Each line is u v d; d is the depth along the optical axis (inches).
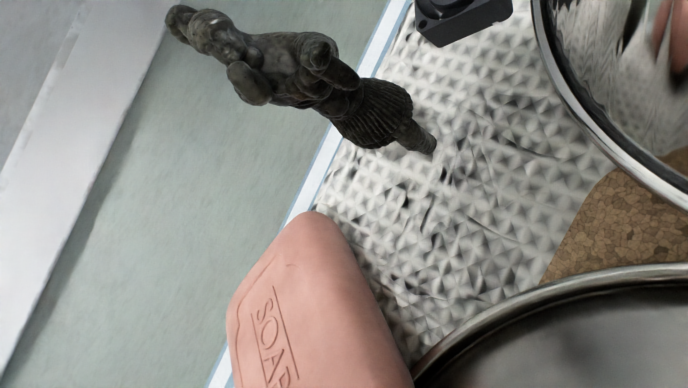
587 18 4.87
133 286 10.04
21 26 7.59
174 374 11.34
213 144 10.26
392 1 9.04
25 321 8.65
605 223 5.39
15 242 8.17
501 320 5.63
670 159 4.78
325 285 6.32
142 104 9.09
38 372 9.31
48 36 7.85
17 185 7.94
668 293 4.77
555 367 4.95
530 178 6.28
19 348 8.96
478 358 5.69
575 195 5.86
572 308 5.26
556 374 4.89
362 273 6.88
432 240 6.91
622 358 4.60
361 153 8.28
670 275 4.60
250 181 11.12
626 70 4.60
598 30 4.74
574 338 5.02
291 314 6.41
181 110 9.60
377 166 7.97
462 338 5.71
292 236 7.22
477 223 6.56
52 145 8.10
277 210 11.86
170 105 9.43
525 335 5.42
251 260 11.80
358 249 7.69
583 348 4.89
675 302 4.68
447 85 7.56
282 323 6.43
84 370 9.89
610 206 5.41
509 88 6.87
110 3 8.03
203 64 9.61
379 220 7.60
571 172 5.98
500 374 5.33
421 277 6.84
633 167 5.15
